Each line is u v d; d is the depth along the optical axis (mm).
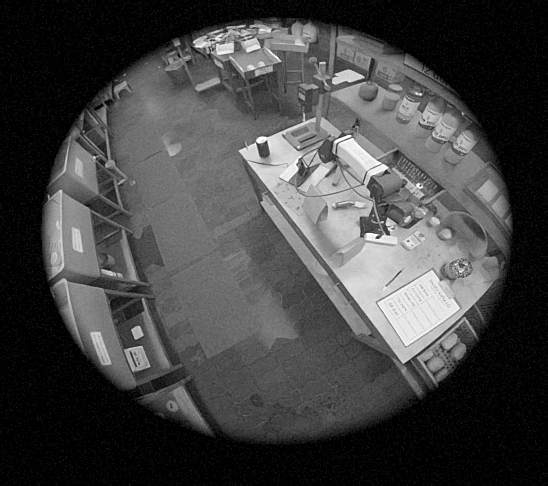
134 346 1368
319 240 925
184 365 1437
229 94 2805
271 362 1407
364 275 844
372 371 1315
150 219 2012
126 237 1794
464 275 723
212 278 1701
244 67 1974
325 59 3062
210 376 1394
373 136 2206
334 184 1019
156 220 1996
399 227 915
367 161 561
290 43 2188
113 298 1555
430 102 771
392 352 731
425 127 873
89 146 1853
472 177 778
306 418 1223
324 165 1099
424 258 845
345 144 599
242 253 1774
